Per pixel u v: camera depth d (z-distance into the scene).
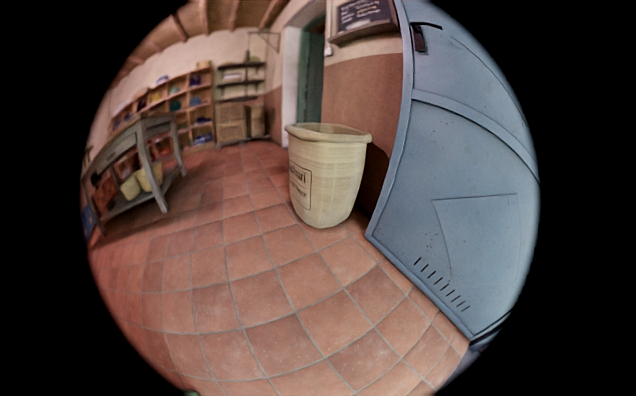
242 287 0.480
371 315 0.398
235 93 2.165
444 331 0.211
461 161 0.249
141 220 0.624
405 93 0.325
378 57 0.437
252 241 0.690
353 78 0.652
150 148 1.585
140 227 0.564
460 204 0.278
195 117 1.973
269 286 0.504
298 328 0.368
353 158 0.587
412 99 0.321
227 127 2.080
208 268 0.515
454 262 0.299
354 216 0.892
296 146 0.626
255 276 0.533
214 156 1.867
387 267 0.582
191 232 0.671
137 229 0.535
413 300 0.413
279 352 0.278
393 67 0.407
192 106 1.603
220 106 1.808
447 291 0.310
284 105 1.783
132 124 0.282
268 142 2.444
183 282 0.411
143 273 0.320
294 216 0.872
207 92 1.817
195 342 0.205
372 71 0.520
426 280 0.419
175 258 0.498
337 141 0.496
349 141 0.517
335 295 0.486
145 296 0.225
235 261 0.579
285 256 0.635
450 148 0.272
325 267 0.597
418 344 0.225
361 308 0.430
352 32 0.382
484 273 0.158
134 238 0.459
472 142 0.192
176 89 1.219
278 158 1.710
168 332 0.165
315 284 0.527
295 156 0.660
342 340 0.325
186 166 1.582
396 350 0.241
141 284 0.260
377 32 0.312
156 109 1.253
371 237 0.687
